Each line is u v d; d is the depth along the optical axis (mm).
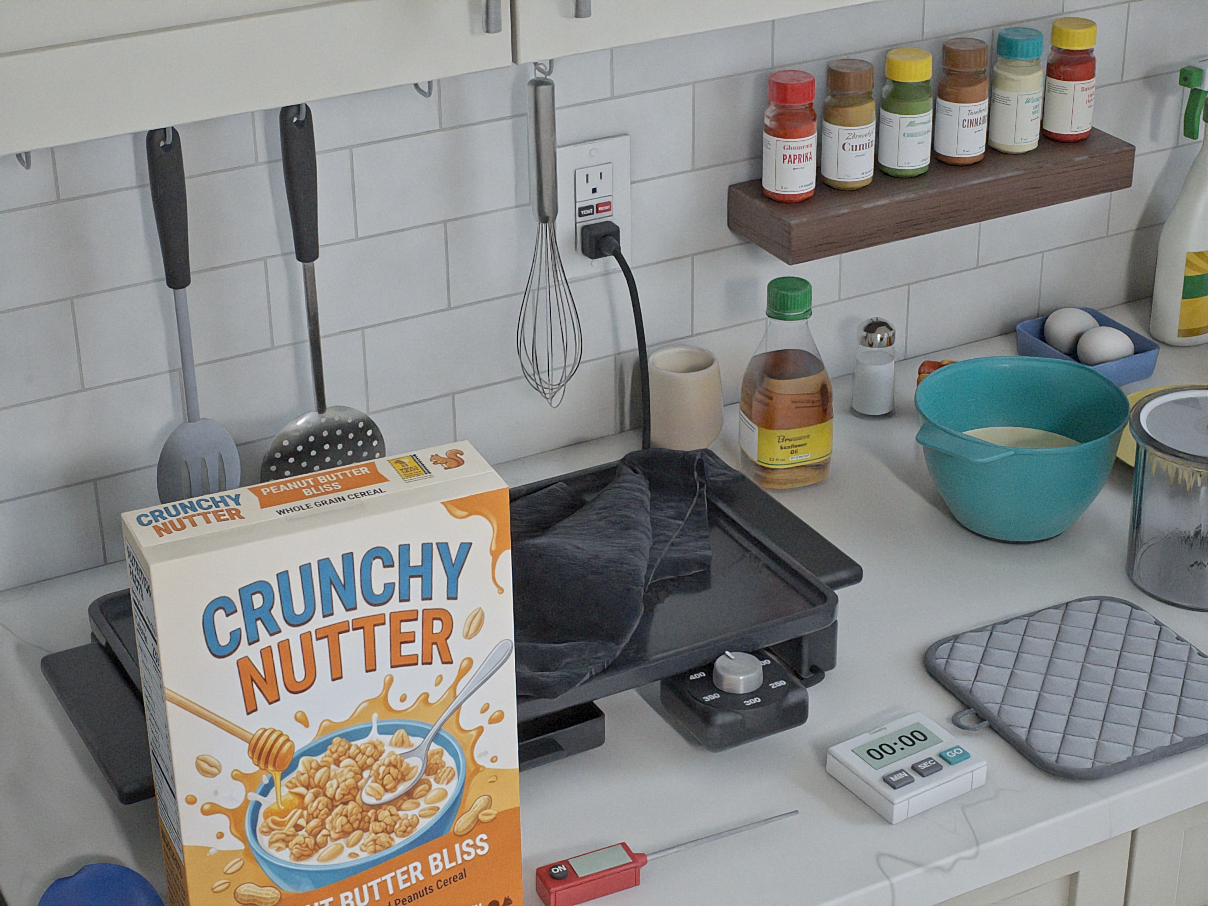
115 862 1467
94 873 1428
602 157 1866
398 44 1393
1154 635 1672
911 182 1941
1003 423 1892
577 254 1891
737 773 1545
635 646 1580
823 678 1604
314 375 1751
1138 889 1619
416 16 1391
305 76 1372
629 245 1914
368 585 1258
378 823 1329
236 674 1246
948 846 1472
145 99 1330
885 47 1966
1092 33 1981
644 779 1540
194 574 1209
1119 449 1914
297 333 1802
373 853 1337
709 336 2000
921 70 1906
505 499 1272
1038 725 1571
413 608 1277
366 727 1297
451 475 1280
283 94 1370
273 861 1309
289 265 1774
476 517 1269
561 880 1414
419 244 1823
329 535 1234
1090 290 2200
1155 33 2108
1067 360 1869
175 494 1731
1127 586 1756
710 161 1926
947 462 1780
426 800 1337
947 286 2110
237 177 1724
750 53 1901
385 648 1280
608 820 1500
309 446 1769
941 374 1859
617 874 1426
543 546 1580
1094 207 2159
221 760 1265
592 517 1664
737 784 1534
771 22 1899
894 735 1543
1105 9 2067
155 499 1801
